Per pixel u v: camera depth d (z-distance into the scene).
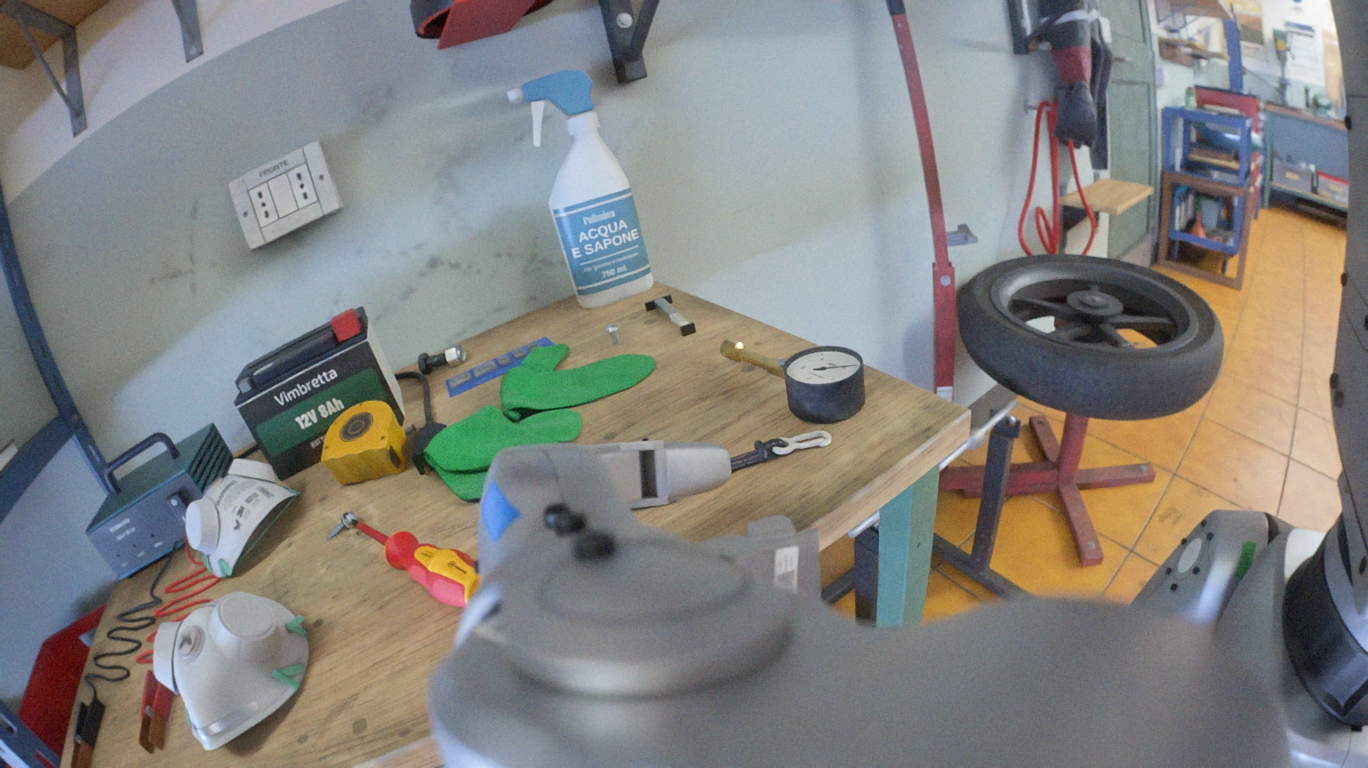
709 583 0.060
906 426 0.318
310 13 0.396
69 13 0.171
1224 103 1.947
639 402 0.410
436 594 0.244
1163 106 1.756
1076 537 0.981
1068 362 0.755
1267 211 2.576
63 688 0.295
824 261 0.904
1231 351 1.369
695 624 0.052
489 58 0.531
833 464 0.303
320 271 0.515
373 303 0.562
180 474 0.325
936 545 1.068
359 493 0.373
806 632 0.061
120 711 0.172
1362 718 0.055
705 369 0.435
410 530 0.322
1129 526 0.973
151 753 0.151
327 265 0.517
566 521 0.088
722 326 0.502
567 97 0.522
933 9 0.841
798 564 0.147
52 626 0.337
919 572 0.402
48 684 0.264
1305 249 1.911
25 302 0.264
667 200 0.719
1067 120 0.984
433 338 0.616
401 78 0.487
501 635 0.062
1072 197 1.264
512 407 0.411
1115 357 0.711
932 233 0.935
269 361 0.405
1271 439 0.984
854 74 0.802
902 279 1.028
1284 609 0.117
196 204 0.402
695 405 0.390
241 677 0.184
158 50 0.300
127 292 0.375
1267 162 2.442
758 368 0.418
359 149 0.493
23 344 0.281
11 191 0.215
